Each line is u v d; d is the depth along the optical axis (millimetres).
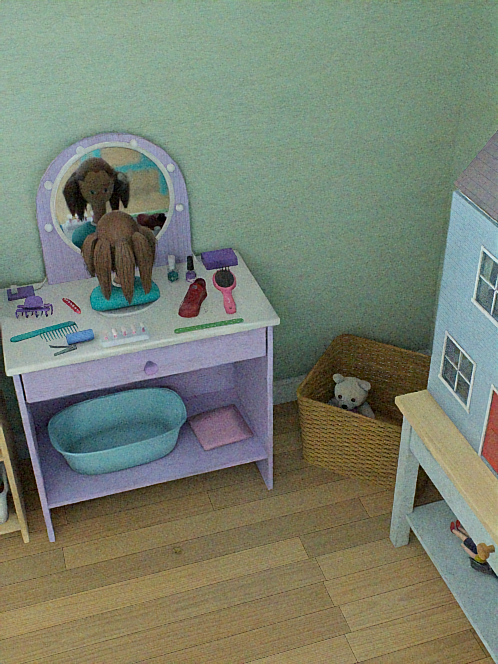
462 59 2340
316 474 2553
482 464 1867
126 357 2083
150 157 2168
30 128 2083
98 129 2137
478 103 2324
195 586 2222
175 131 2202
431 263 2708
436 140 2459
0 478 2405
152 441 2350
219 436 2471
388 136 2403
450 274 1856
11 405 2518
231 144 2270
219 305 2190
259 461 2541
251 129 2264
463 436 1943
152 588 2219
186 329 2099
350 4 2157
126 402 2511
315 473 2557
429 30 2263
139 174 2187
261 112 2246
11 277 2289
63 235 2214
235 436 2471
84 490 2325
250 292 2239
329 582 2225
